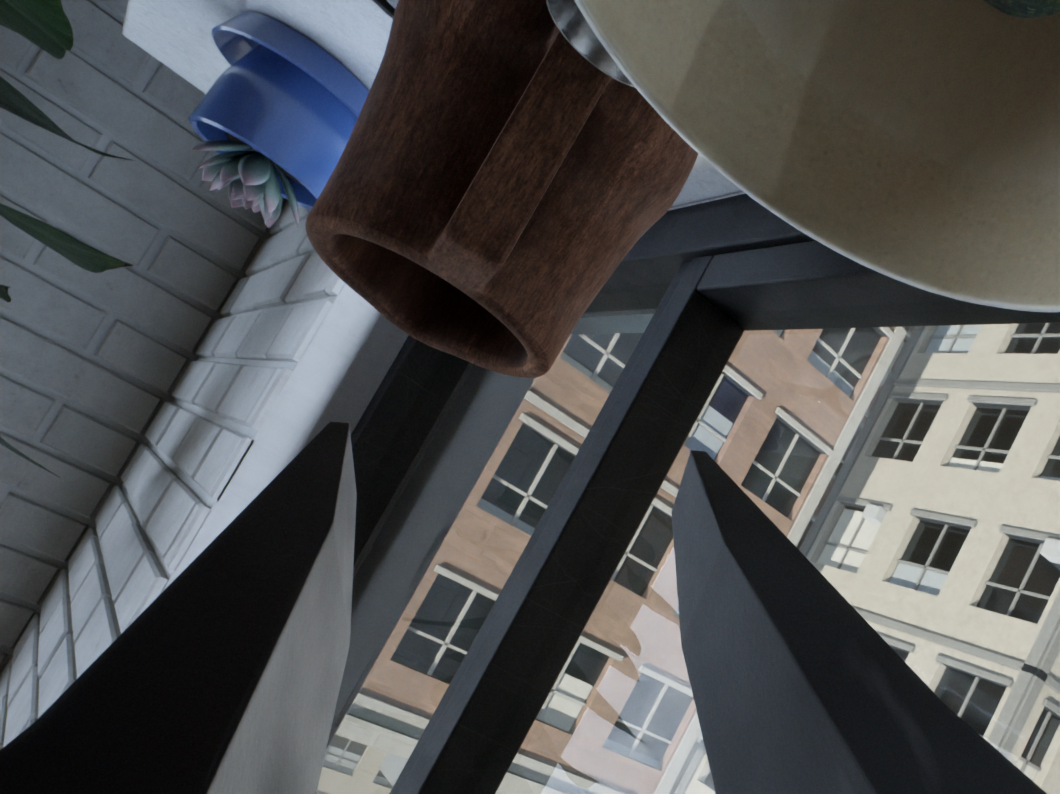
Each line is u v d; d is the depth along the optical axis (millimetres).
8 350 1393
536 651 560
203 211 1495
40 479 1447
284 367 963
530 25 362
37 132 1363
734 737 88
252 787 62
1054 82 299
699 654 94
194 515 901
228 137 699
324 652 77
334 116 682
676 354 573
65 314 1423
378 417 944
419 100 367
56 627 1228
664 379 572
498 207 336
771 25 297
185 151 1466
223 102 648
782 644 76
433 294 462
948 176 313
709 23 287
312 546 71
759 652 80
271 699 63
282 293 1128
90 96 1387
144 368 1493
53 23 982
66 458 1466
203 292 1517
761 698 81
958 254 310
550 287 397
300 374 926
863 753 67
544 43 362
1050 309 288
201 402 1216
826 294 492
